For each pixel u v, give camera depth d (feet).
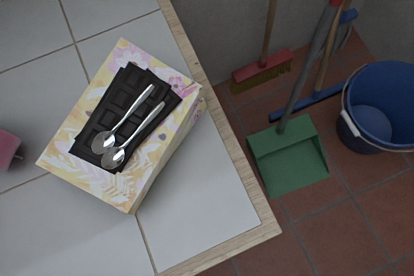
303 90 4.313
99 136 1.255
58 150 1.314
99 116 1.290
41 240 1.475
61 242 1.467
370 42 4.339
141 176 1.340
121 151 1.266
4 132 1.377
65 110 1.666
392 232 3.712
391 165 3.940
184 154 1.553
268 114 4.243
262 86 4.372
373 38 4.250
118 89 1.319
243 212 1.452
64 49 1.778
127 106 1.317
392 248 3.662
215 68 4.024
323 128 4.135
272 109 4.261
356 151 3.937
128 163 1.339
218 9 3.068
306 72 2.448
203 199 1.481
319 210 3.833
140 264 1.415
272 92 4.335
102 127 1.285
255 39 3.822
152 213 1.478
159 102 1.344
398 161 3.949
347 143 3.899
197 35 3.281
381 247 3.672
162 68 1.439
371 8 4.059
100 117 1.288
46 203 1.525
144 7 1.830
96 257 1.437
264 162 4.036
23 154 1.608
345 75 4.338
